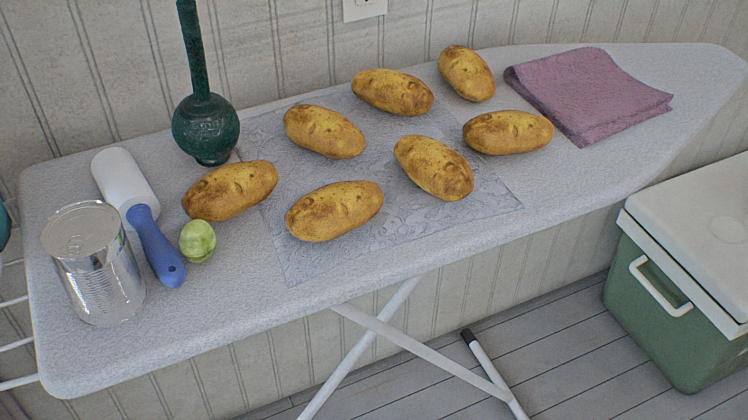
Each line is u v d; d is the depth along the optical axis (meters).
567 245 1.669
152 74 0.873
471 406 1.555
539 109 0.940
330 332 1.466
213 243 0.716
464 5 1.022
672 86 0.992
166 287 0.714
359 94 0.922
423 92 0.895
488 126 0.839
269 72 0.950
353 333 1.509
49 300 0.699
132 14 0.808
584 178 0.844
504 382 1.578
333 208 0.732
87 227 0.628
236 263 0.739
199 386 1.388
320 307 0.719
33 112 0.835
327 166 0.853
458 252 0.765
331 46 0.967
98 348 0.658
